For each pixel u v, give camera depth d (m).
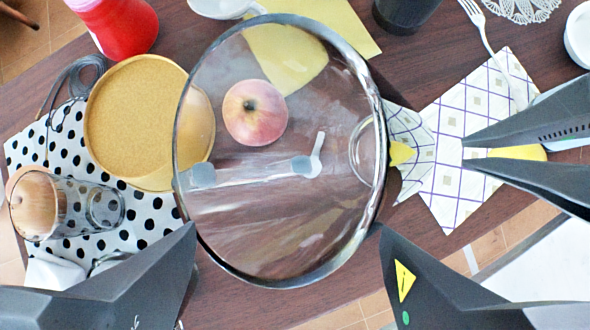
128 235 0.371
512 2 0.398
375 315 1.166
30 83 0.400
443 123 0.378
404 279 0.098
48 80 0.399
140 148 0.313
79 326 0.055
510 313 0.051
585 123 0.102
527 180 0.107
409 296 0.095
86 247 0.370
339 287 0.361
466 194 0.367
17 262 1.209
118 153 0.313
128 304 0.075
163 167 0.301
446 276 0.084
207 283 0.365
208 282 0.365
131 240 0.370
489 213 0.366
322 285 0.362
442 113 0.379
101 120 0.317
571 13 0.369
